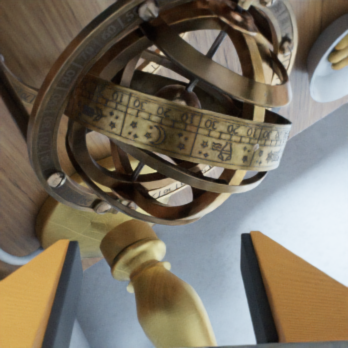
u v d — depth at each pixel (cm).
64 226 35.8
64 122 31.0
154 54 23.6
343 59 41.2
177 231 68.7
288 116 45.4
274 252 10.3
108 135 17.0
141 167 22.3
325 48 37.4
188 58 16.4
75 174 34.8
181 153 16.7
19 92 25.2
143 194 22.0
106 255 36.5
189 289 34.3
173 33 16.7
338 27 37.4
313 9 36.0
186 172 17.3
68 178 20.4
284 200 68.0
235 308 62.5
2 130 28.9
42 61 26.9
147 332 33.5
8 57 25.6
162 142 16.6
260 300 9.2
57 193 20.7
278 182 69.4
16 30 24.7
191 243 67.5
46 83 16.5
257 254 10.3
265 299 9.3
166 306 32.8
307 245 64.6
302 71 41.1
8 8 23.7
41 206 35.9
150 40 16.8
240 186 18.6
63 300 9.5
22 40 25.3
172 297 33.2
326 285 9.2
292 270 9.7
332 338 7.9
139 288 34.6
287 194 68.3
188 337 32.1
